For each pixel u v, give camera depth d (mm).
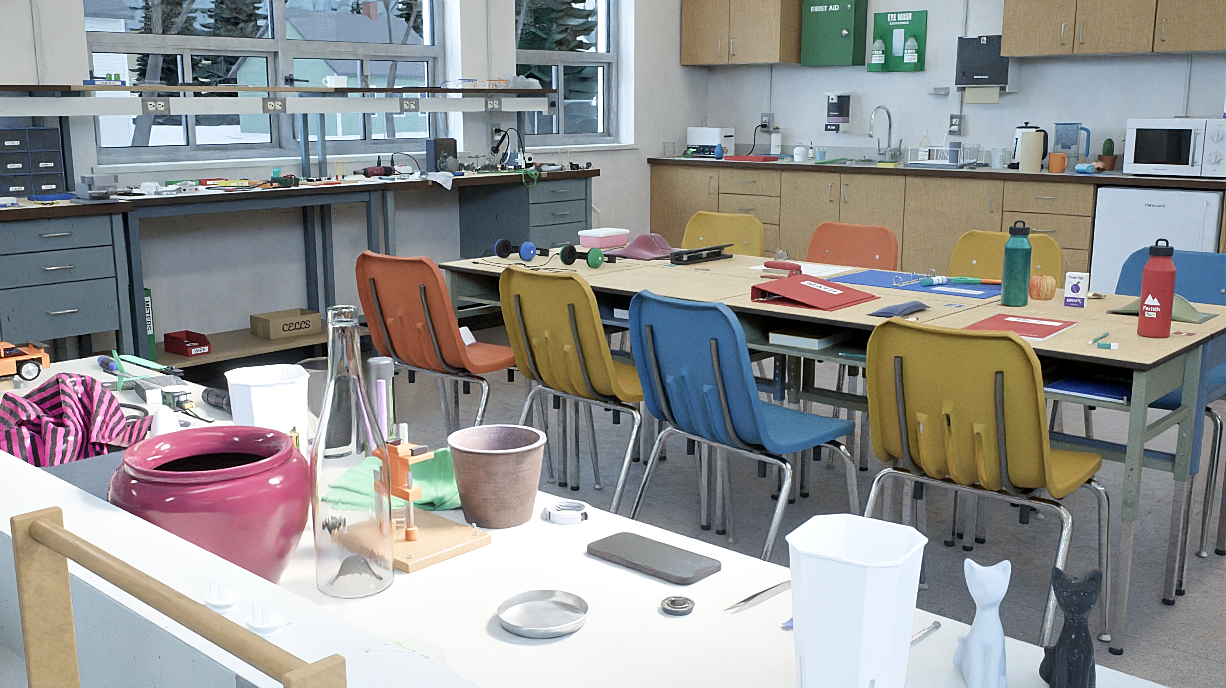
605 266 4039
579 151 7004
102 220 4286
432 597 1203
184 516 1107
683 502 3753
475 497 1384
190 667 840
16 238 4072
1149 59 5944
